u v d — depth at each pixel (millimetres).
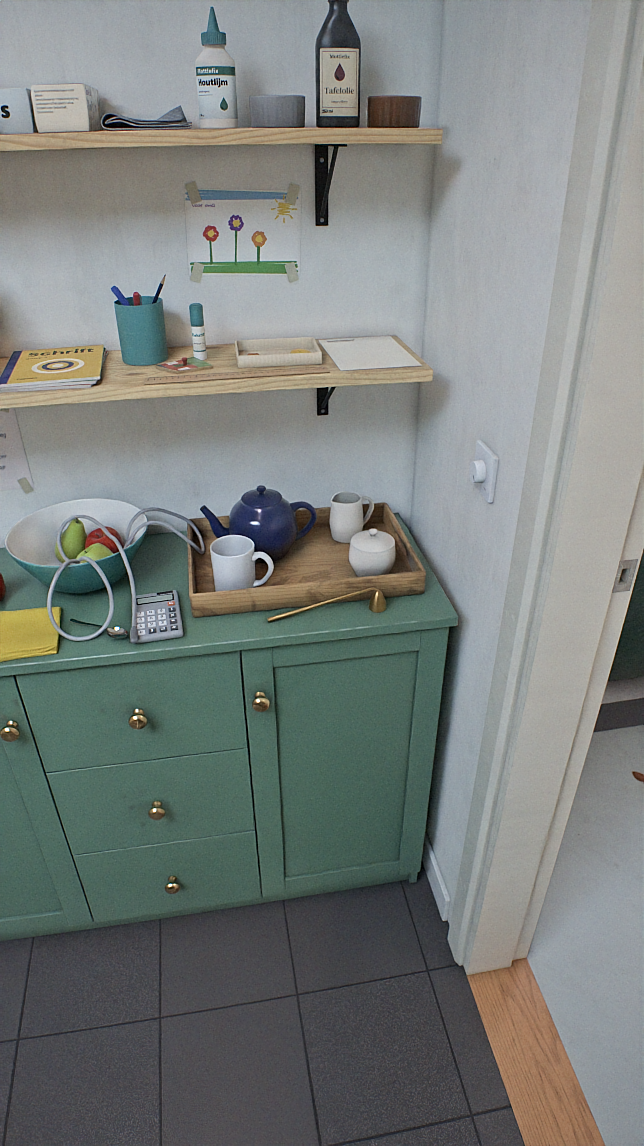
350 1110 1348
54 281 1280
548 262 913
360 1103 1359
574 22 784
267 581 1387
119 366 1267
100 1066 1413
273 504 1393
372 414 1529
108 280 1296
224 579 1306
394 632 1294
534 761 1213
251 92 1178
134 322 1225
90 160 1189
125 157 1196
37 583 1398
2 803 1373
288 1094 1373
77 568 1261
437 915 1703
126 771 1374
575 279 823
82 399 1162
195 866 1563
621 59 695
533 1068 1408
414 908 1719
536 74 883
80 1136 1304
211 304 1351
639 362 852
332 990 1551
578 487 932
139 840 1486
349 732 1436
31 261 1255
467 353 1225
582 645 1087
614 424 891
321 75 1087
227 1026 1484
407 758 1509
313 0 1123
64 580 1289
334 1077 1400
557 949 1625
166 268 1303
